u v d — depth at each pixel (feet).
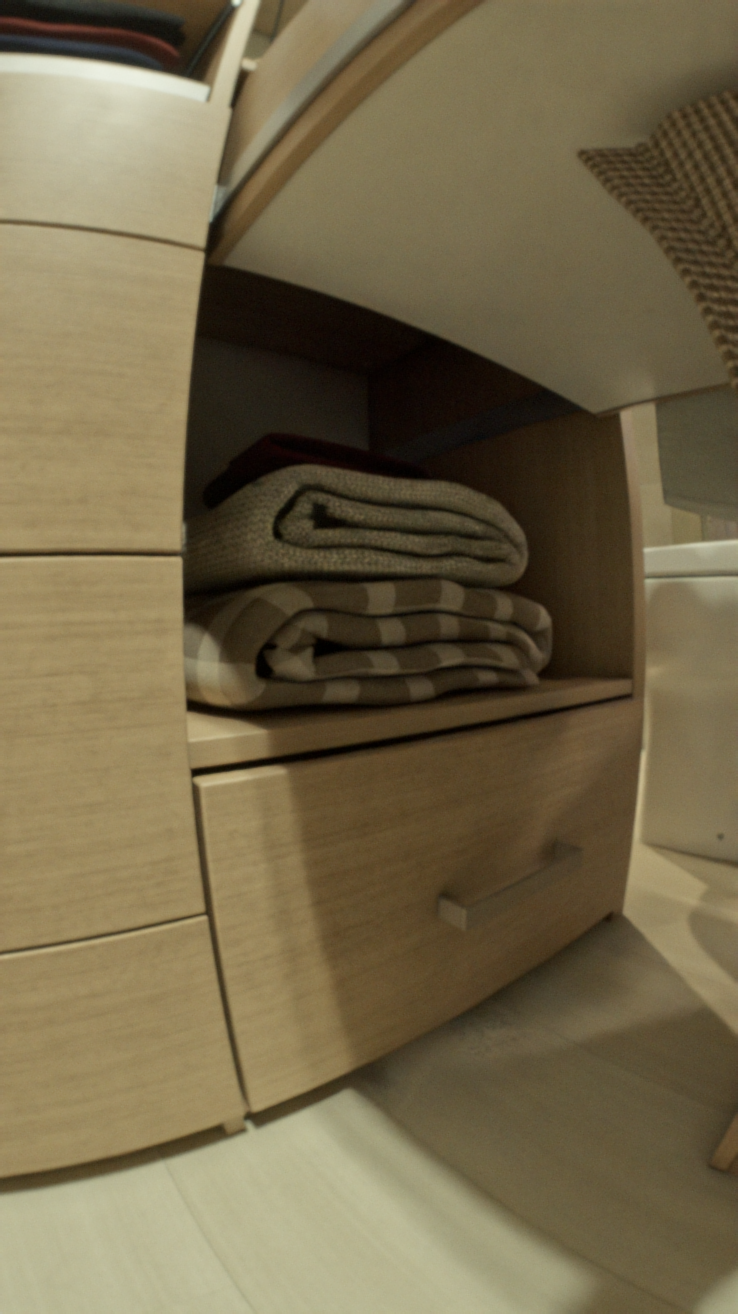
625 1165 0.877
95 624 0.840
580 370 1.610
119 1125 0.843
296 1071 1.125
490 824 1.472
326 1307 0.554
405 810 1.277
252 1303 0.548
